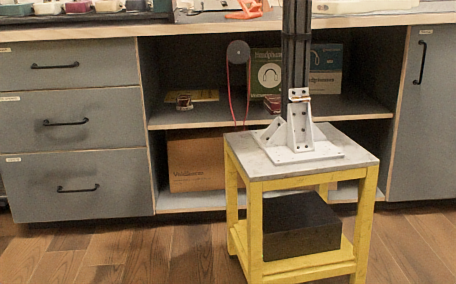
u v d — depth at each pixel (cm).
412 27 140.1
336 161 110.4
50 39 133.6
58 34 133.1
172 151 168.8
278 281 118.6
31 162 151.4
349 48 198.3
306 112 116.1
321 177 108.7
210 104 174.1
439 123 154.0
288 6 107.1
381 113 155.9
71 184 155.5
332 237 124.4
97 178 155.2
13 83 140.3
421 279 135.2
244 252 129.6
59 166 152.5
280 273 120.1
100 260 149.9
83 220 169.7
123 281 139.2
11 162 151.0
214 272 141.8
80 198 157.9
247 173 105.9
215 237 160.5
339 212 173.9
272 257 122.3
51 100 143.1
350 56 198.7
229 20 139.2
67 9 140.5
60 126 146.8
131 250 154.7
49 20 135.7
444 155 159.1
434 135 155.7
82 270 145.1
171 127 153.3
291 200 135.6
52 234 166.2
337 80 179.5
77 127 147.3
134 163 153.6
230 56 139.1
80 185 155.9
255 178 104.3
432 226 162.3
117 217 170.0
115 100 144.3
